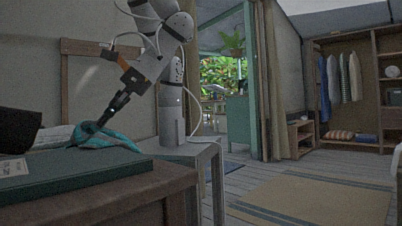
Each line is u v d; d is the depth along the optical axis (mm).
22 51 1219
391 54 2762
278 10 3583
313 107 3977
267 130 3062
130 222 328
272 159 2809
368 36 3274
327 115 3479
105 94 1549
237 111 3382
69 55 1405
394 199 1663
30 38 1250
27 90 1227
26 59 1232
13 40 1189
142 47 1701
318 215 1545
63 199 284
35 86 1257
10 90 1169
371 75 3310
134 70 579
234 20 5654
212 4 4682
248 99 3254
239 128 3353
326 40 3474
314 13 3511
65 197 290
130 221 328
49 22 1325
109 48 1517
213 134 5184
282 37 3607
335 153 3085
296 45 3984
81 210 260
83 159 407
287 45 3704
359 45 3424
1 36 1151
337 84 3496
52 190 296
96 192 308
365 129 3352
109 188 322
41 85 1280
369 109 3321
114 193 304
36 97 1258
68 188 310
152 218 355
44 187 290
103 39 1576
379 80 2947
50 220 235
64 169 347
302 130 3467
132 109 1705
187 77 1760
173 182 359
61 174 322
